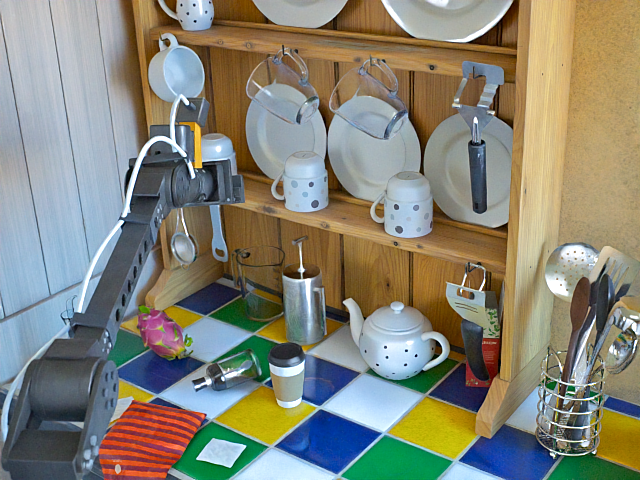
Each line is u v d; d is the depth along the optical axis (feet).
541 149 4.460
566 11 4.342
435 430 4.862
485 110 4.259
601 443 4.694
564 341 5.169
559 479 4.440
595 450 4.577
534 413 4.970
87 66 5.590
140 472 4.636
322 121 5.558
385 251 5.703
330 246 5.979
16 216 5.400
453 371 5.412
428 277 5.564
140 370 5.551
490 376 5.196
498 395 4.809
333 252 5.982
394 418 4.981
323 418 5.006
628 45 4.343
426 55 4.584
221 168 4.512
